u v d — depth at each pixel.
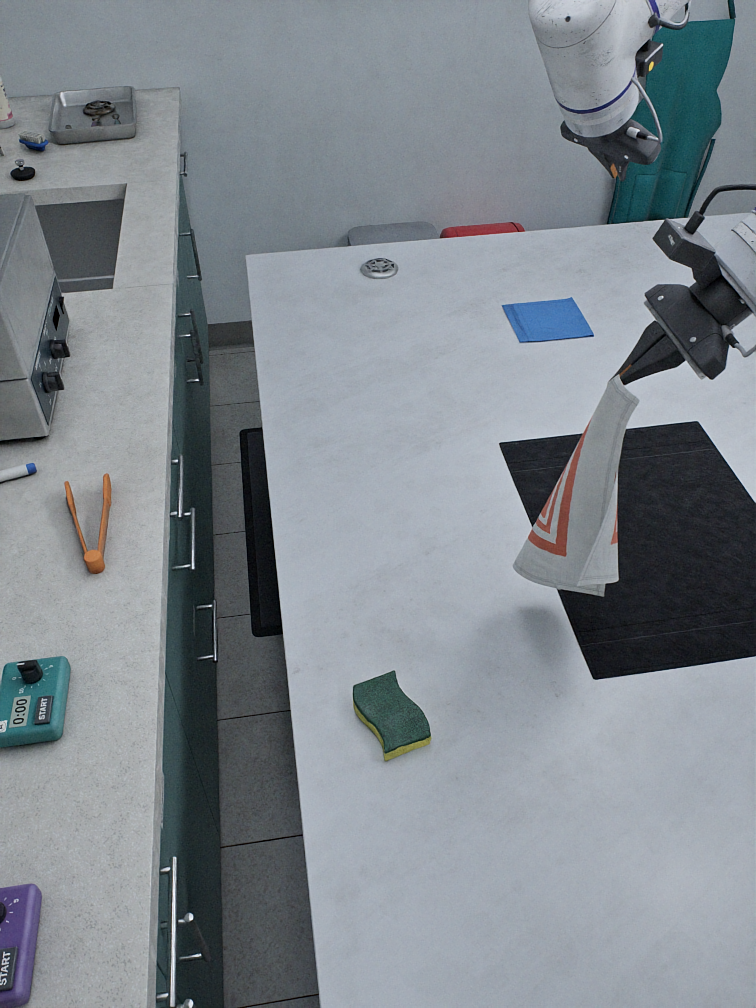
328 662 1.152
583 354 1.678
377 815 0.995
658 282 1.877
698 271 0.795
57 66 2.316
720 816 0.990
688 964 0.876
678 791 1.013
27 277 1.235
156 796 0.869
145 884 0.793
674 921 0.906
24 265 1.227
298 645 1.173
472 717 1.089
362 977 0.870
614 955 0.883
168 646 1.277
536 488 1.396
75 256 2.041
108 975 0.737
